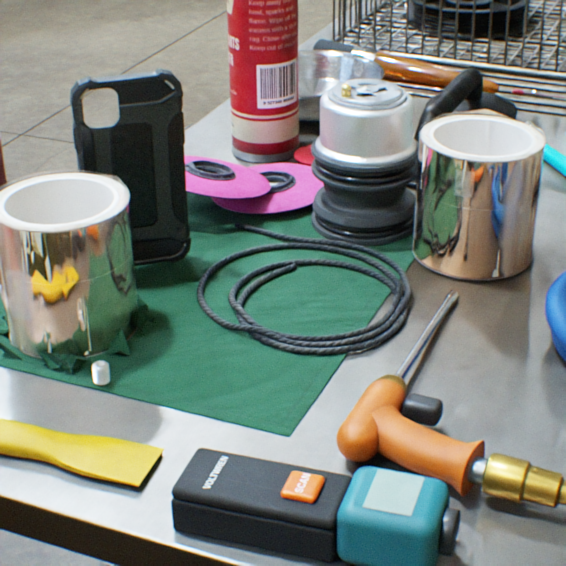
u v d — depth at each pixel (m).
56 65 4.171
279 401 0.770
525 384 0.785
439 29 1.361
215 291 0.900
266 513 0.632
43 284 0.787
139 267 0.936
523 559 0.635
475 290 0.899
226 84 3.961
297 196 1.021
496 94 1.235
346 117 0.921
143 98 0.869
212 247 0.965
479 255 0.899
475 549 0.643
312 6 4.804
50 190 0.844
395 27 1.523
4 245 0.787
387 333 0.835
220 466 0.663
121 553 0.669
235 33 1.070
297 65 1.099
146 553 0.660
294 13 1.068
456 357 0.816
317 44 1.356
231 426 0.747
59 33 4.519
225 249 0.961
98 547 0.675
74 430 0.745
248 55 1.071
